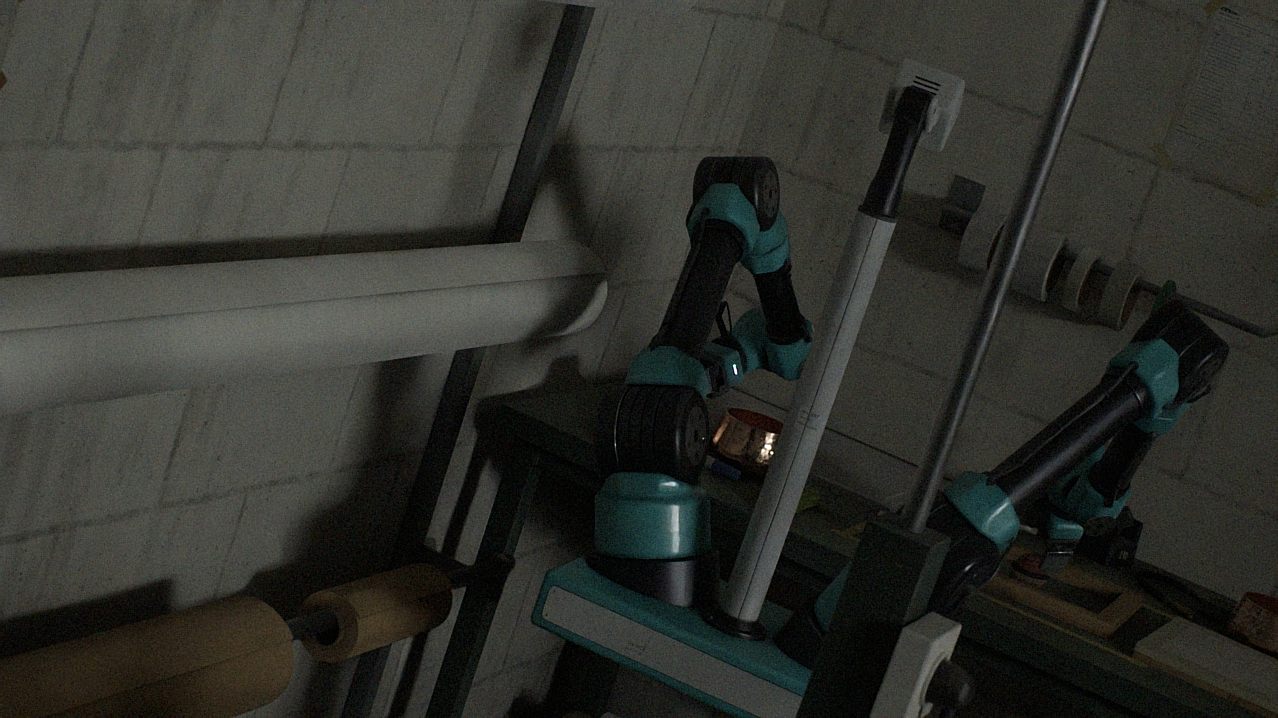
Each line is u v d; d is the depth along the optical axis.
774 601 4.863
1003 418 4.666
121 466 3.298
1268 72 4.434
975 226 4.510
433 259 3.461
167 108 3.085
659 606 3.455
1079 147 4.578
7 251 2.899
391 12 3.484
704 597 3.511
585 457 4.120
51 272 2.995
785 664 3.389
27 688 2.904
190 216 3.224
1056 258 4.475
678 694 3.459
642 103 4.361
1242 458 4.498
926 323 4.711
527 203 4.024
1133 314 4.559
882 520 2.172
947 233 4.684
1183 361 3.518
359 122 3.521
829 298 3.374
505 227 4.019
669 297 4.811
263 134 3.308
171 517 3.462
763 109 4.807
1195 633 4.080
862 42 4.723
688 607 3.492
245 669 3.294
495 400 4.279
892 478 4.483
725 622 3.449
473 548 4.429
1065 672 3.835
